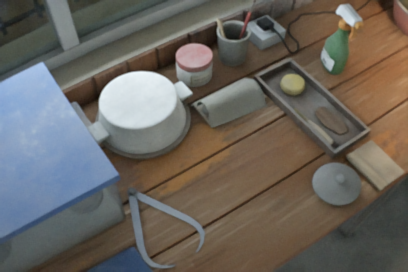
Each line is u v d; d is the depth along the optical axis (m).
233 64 1.173
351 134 1.058
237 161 1.021
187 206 0.957
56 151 0.758
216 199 0.967
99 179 0.729
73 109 0.810
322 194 0.956
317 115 1.081
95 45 1.097
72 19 0.985
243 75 1.165
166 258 0.891
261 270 0.877
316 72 1.175
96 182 0.725
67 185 0.721
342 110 1.084
